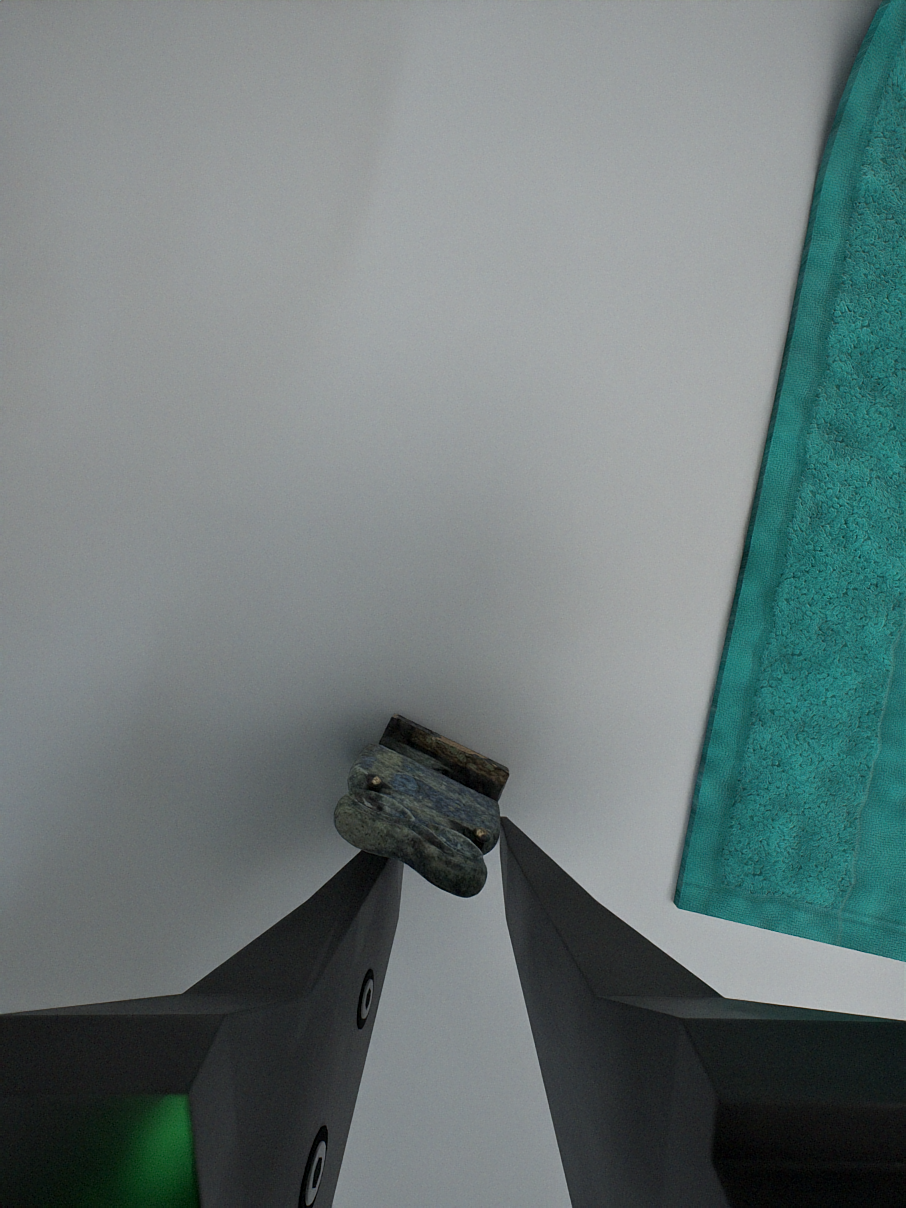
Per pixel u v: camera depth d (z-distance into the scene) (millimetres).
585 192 156
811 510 146
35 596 167
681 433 153
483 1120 154
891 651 144
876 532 145
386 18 161
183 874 162
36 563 167
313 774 159
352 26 161
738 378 152
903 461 145
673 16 155
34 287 168
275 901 160
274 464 161
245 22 164
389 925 96
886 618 144
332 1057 68
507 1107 154
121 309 166
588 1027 62
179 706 163
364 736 158
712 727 148
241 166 163
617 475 154
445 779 120
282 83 163
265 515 161
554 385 156
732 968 150
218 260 164
